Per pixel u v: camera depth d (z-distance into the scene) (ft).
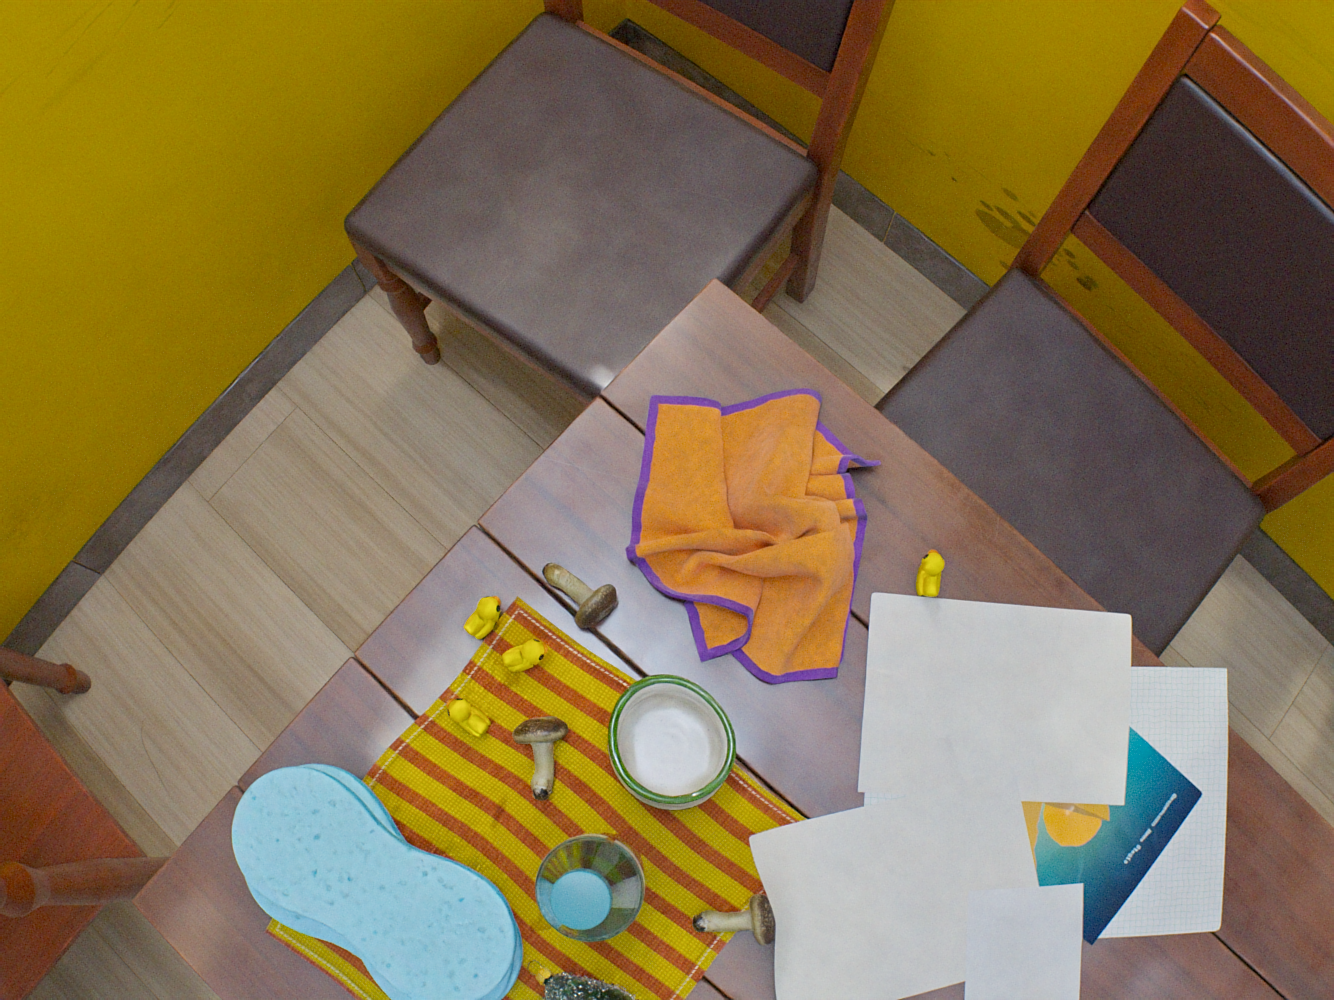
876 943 2.594
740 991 2.571
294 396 5.533
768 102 5.435
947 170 4.821
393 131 4.818
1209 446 4.073
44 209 3.370
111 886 3.480
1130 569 3.812
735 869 2.636
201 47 3.456
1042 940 2.589
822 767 2.695
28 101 2.969
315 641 5.256
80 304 3.880
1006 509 3.858
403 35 4.340
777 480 2.694
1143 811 2.661
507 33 4.939
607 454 2.868
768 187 4.133
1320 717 5.177
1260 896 2.608
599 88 4.233
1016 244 4.884
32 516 4.500
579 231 4.087
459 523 5.389
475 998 2.365
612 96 4.225
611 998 2.430
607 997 2.430
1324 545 4.727
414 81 4.655
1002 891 2.617
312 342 5.547
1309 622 5.280
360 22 4.056
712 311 2.957
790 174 4.147
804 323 5.628
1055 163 4.224
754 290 5.667
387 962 2.383
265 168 4.266
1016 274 4.067
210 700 5.185
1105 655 2.751
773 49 3.868
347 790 2.476
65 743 5.122
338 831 2.450
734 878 2.631
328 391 5.539
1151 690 2.733
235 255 4.522
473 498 5.417
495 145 4.173
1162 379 4.817
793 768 2.694
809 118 5.292
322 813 2.459
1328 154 2.727
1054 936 2.591
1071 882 2.623
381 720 2.714
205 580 5.318
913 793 2.675
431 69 4.687
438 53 4.636
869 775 2.683
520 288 4.034
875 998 2.564
